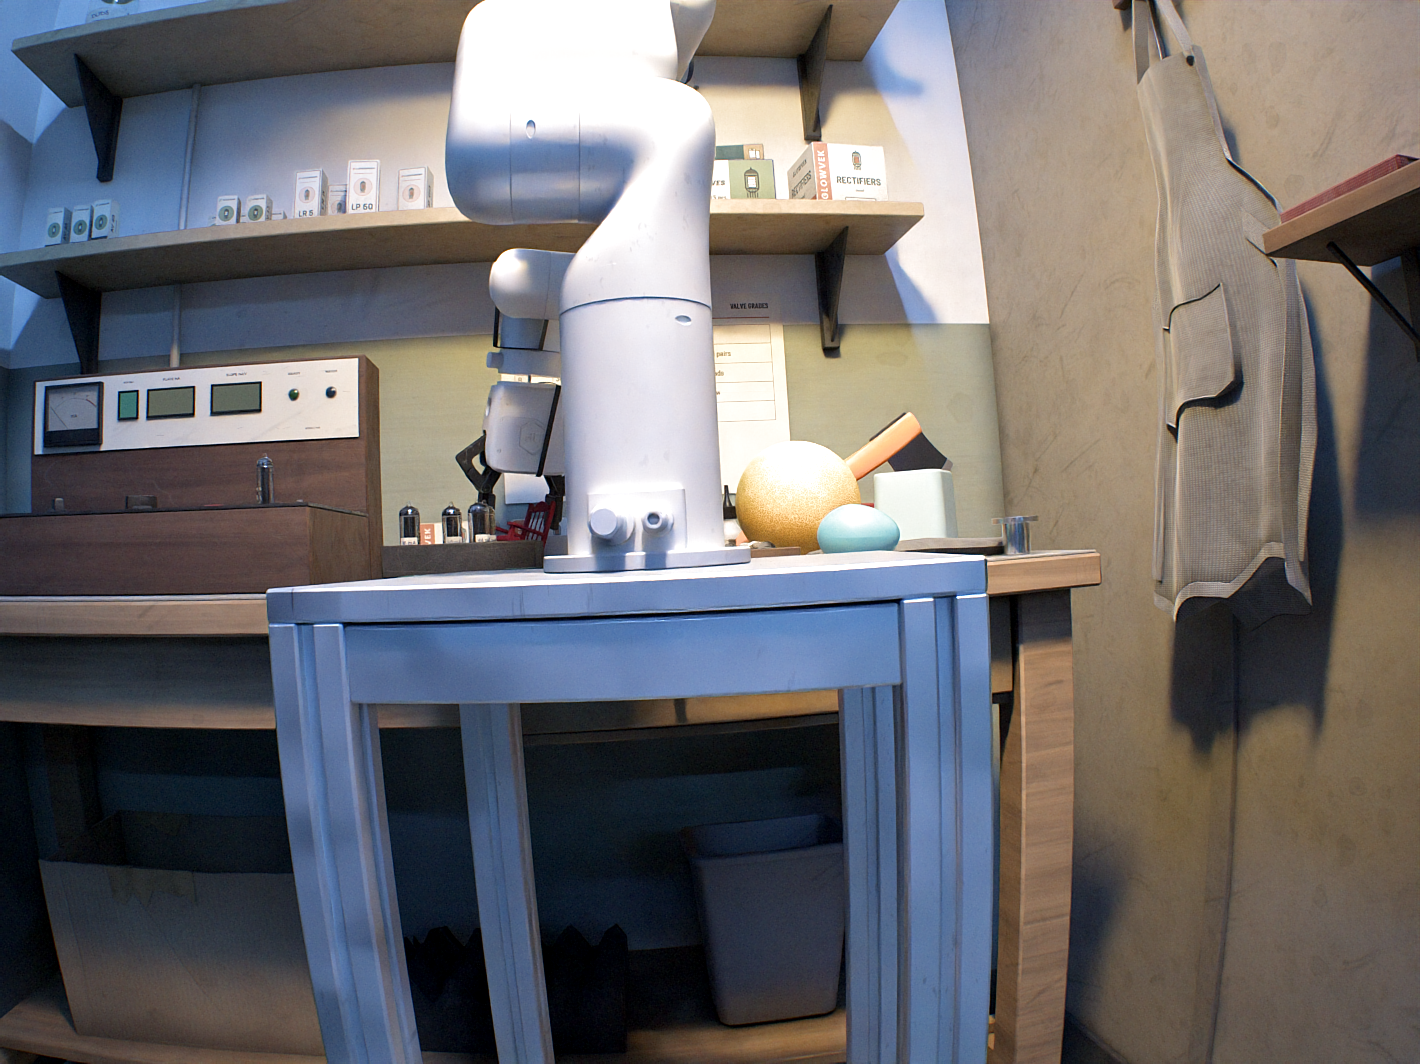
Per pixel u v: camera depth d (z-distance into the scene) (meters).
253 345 1.417
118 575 0.875
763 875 1.092
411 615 0.442
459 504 1.440
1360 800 0.730
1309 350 0.743
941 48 1.603
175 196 1.416
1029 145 1.366
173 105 1.425
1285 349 0.750
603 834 1.427
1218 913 0.925
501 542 0.975
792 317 1.527
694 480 0.586
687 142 0.595
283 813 1.365
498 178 0.588
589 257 0.591
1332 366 0.782
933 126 1.587
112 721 0.829
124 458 1.169
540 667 0.440
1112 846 1.189
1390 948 0.657
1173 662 1.067
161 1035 0.954
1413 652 0.678
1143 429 1.128
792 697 0.917
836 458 1.180
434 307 1.458
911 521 1.163
